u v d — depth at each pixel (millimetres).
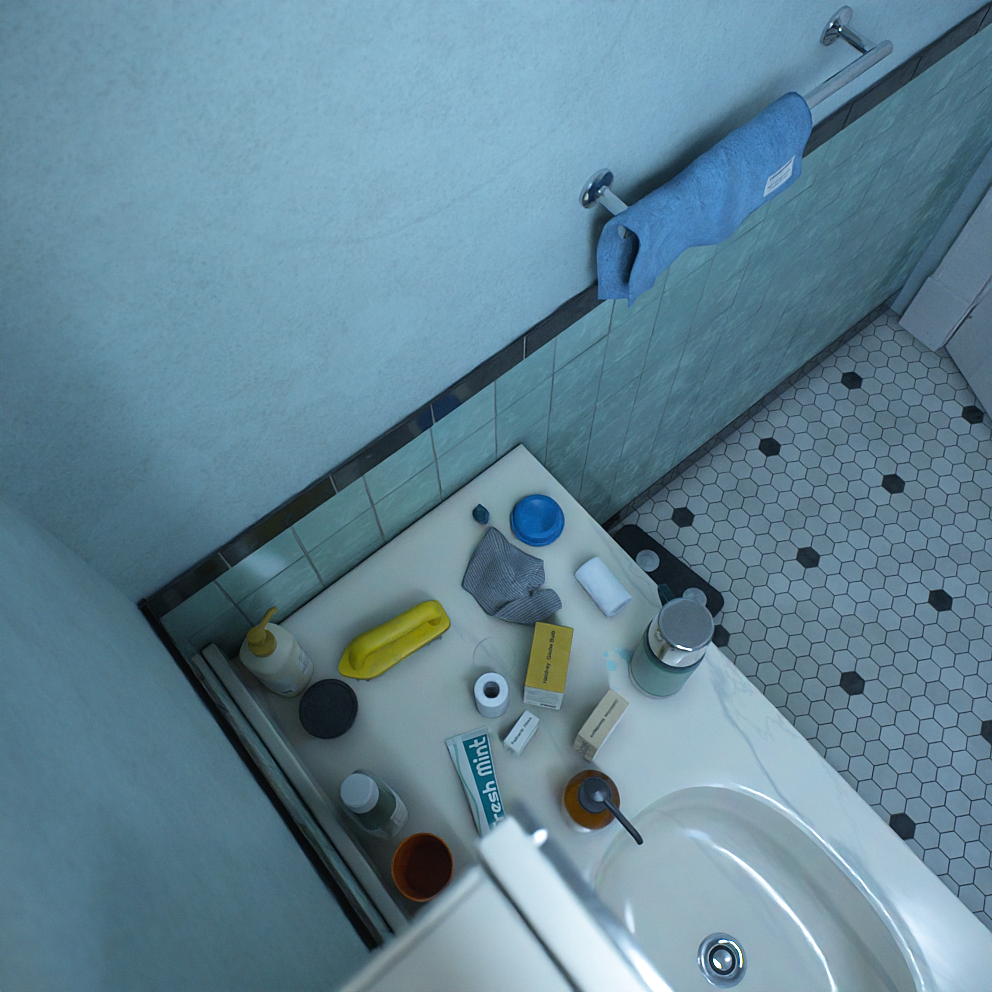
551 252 1052
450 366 1087
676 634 1026
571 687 1229
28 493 763
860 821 1153
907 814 1943
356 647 1176
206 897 481
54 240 604
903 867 1130
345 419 1013
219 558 1030
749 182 1040
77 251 622
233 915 506
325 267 804
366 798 972
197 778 668
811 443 2325
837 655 2090
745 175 1026
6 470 727
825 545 2206
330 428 1006
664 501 2262
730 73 1033
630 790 1172
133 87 563
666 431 1913
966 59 1489
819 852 1156
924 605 2138
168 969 364
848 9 1097
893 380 2402
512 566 1263
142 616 986
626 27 847
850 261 1902
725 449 2323
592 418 1541
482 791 1143
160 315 715
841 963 1207
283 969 525
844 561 2188
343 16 629
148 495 874
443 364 1072
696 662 1077
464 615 1274
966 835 1924
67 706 488
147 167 611
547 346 1211
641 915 1243
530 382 1259
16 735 387
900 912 1108
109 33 529
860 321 2371
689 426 2010
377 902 1043
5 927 270
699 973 1216
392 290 895
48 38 509
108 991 302
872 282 2158
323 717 1169
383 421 1074
